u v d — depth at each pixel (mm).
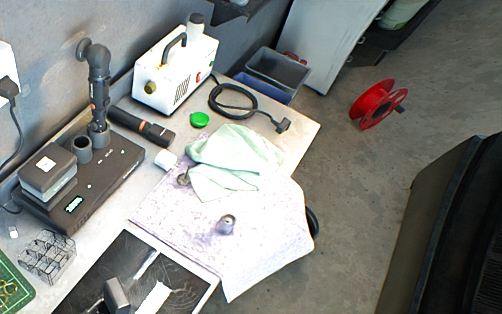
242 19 1606
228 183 901
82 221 832
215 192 889
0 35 633
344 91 2380
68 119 952
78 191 848
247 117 1014
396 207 1921
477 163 1634
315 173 2022
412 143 2157
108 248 808
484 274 1476
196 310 755
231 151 921
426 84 2416
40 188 755
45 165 779
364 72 2492
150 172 927
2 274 788
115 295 664
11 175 844
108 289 672
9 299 761
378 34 2382
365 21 1893
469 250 1402
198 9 1196
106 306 744
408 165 2070
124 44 967
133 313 737
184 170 924
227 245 822
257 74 1831
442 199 1585
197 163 935
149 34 1040
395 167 2061
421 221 1629
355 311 1638
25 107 795
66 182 820
